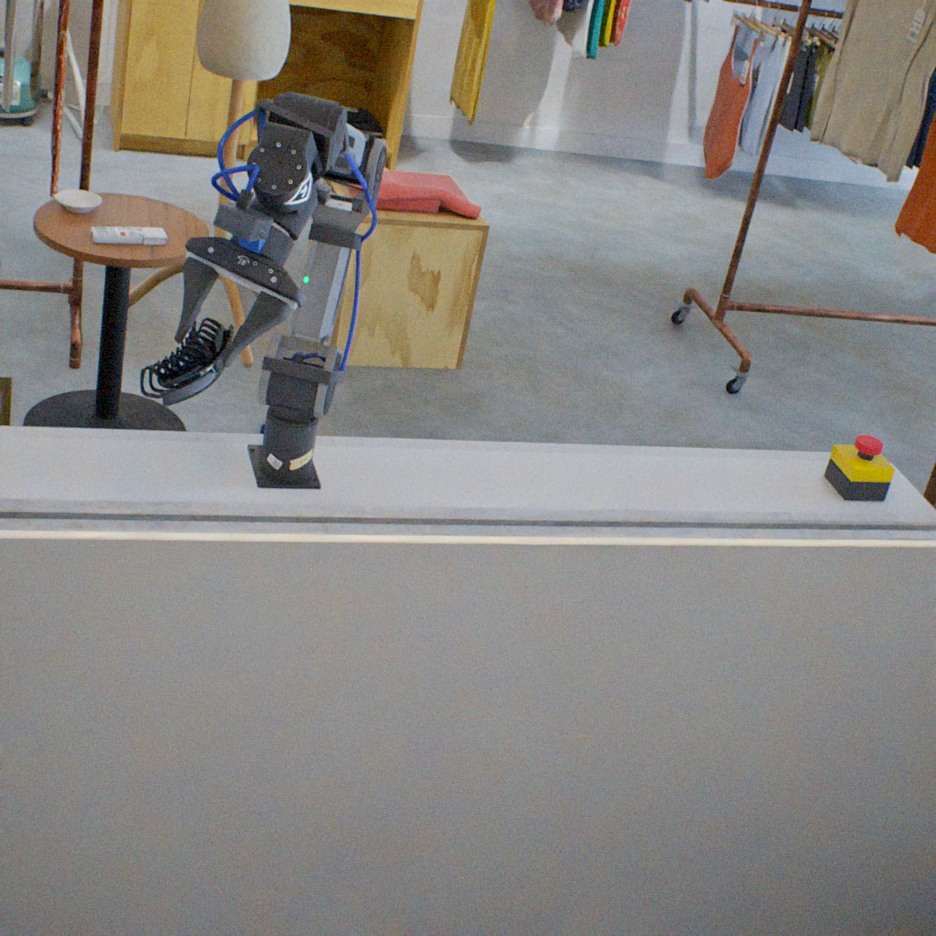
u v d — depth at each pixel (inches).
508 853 36.89
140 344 164.94
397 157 236.75
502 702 34.28
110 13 216.42
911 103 169.38
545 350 183.13
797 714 37.04
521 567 32.43
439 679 33.44
